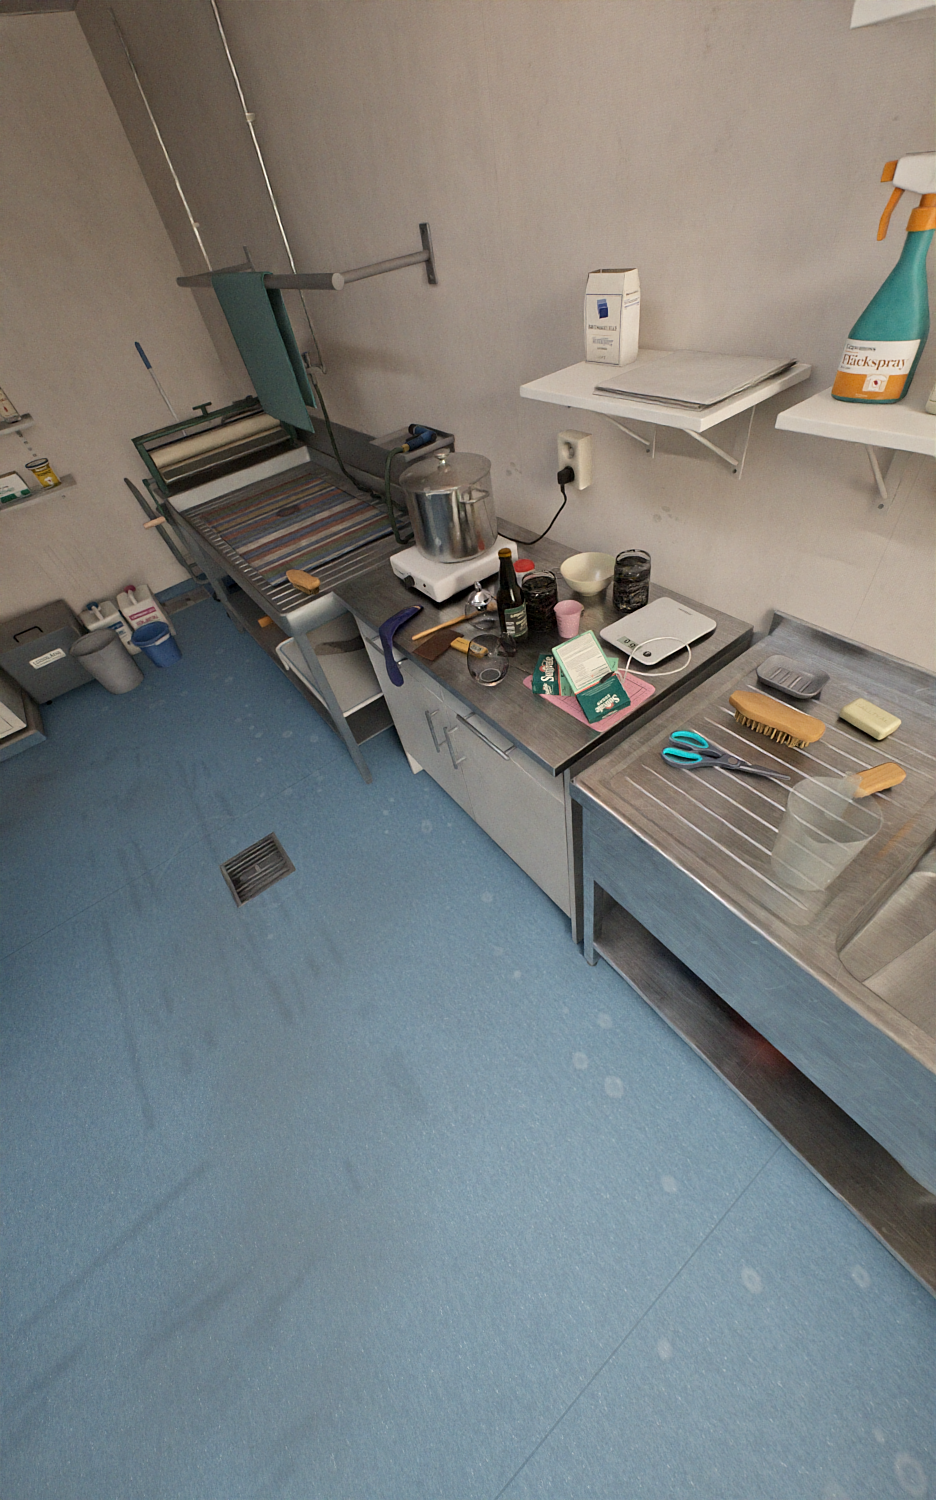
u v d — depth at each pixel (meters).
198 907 2.008
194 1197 1.409
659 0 0.795
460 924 1.810
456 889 1.901
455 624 1.415
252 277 1.614
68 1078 1.660
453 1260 1.254
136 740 2.734
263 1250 1.316
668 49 0.816
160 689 3.010
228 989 1.777
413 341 1.676
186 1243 1.347
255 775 2.437
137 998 1.802
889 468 0.870
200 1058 1.642
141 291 2.884
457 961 1.727
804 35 0.700
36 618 3.006
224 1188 1.412
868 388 0.726
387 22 1.166
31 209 2.526
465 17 1.029
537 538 1.666
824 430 0.727
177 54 1.869
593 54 0.896
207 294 2.833
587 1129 1.383
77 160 2.530
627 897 1.100
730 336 0.958
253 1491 1.070
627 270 0.960
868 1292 1.127
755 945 0.800
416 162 1.302
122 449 3.184
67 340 2.818
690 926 0.947
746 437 1.023
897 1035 0.666
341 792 2.290
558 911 1.790
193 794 2.413
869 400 0.733
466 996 1.650
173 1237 1.359
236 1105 1.540
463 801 1.882
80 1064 1.683
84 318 2.812
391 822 2.143
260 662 3.045
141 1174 1.461
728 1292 1.156
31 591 3.283
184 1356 1.212
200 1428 1.136
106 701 3.009
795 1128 1.168
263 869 2.083
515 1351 1.144
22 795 2.579
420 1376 1.140
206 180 2.183
